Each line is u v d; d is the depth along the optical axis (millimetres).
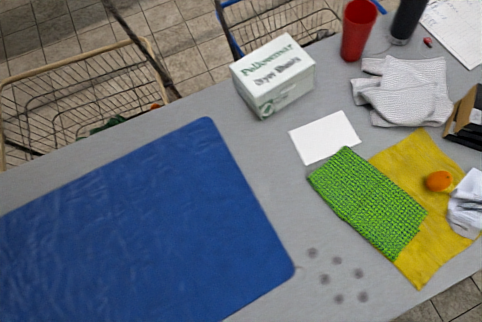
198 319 398
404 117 463
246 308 404
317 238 433
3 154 733
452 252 420
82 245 436
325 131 490
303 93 512
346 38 481
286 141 487
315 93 517
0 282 422
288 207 450
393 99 472
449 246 422
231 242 431
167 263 423
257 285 411
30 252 434
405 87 477
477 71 522
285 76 444
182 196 456
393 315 396
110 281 418
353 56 517
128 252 430
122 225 444
